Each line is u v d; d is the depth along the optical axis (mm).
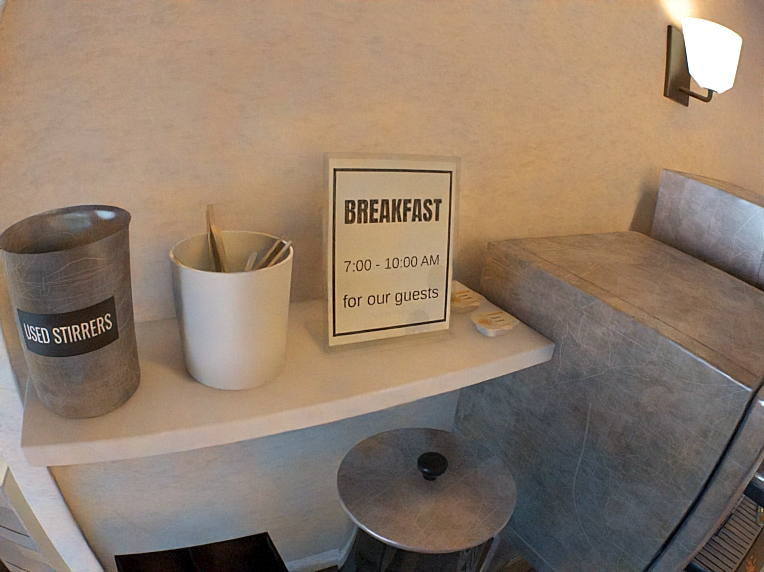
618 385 454
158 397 356
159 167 423
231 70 423
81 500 484
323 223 542
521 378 579
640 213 875
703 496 357
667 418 400
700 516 355
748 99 1068
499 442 623
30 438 264
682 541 369
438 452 524
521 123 634
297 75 460
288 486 662
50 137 345
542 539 556
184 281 346
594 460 483
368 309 467
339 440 677
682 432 384
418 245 478
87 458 287
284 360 421
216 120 436
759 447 305
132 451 308
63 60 321
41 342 270
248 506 637
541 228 730
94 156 380
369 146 534
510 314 587
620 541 444
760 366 352
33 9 271
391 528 420
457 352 488
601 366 472
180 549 470
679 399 388
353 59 483
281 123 473
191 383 383
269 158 481
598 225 808
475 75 568
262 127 464
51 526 447
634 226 878
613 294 487
